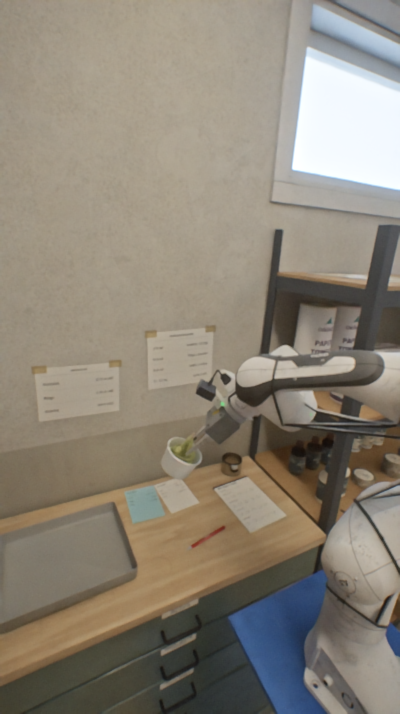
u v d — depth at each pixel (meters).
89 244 0.909
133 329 1.036
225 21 0.889
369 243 1.360
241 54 0.931
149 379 1.110
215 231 1.056
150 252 0.987
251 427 1.384
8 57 0.727
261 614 0.758
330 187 1.195
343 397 0.927
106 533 0.980
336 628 0.604
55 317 0.928
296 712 0.600
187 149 0.945
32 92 0.762
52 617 0.758
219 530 1.008
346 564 0.487
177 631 0.866
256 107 0.994
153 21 0.821
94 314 0.971
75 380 1.003
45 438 1.019
